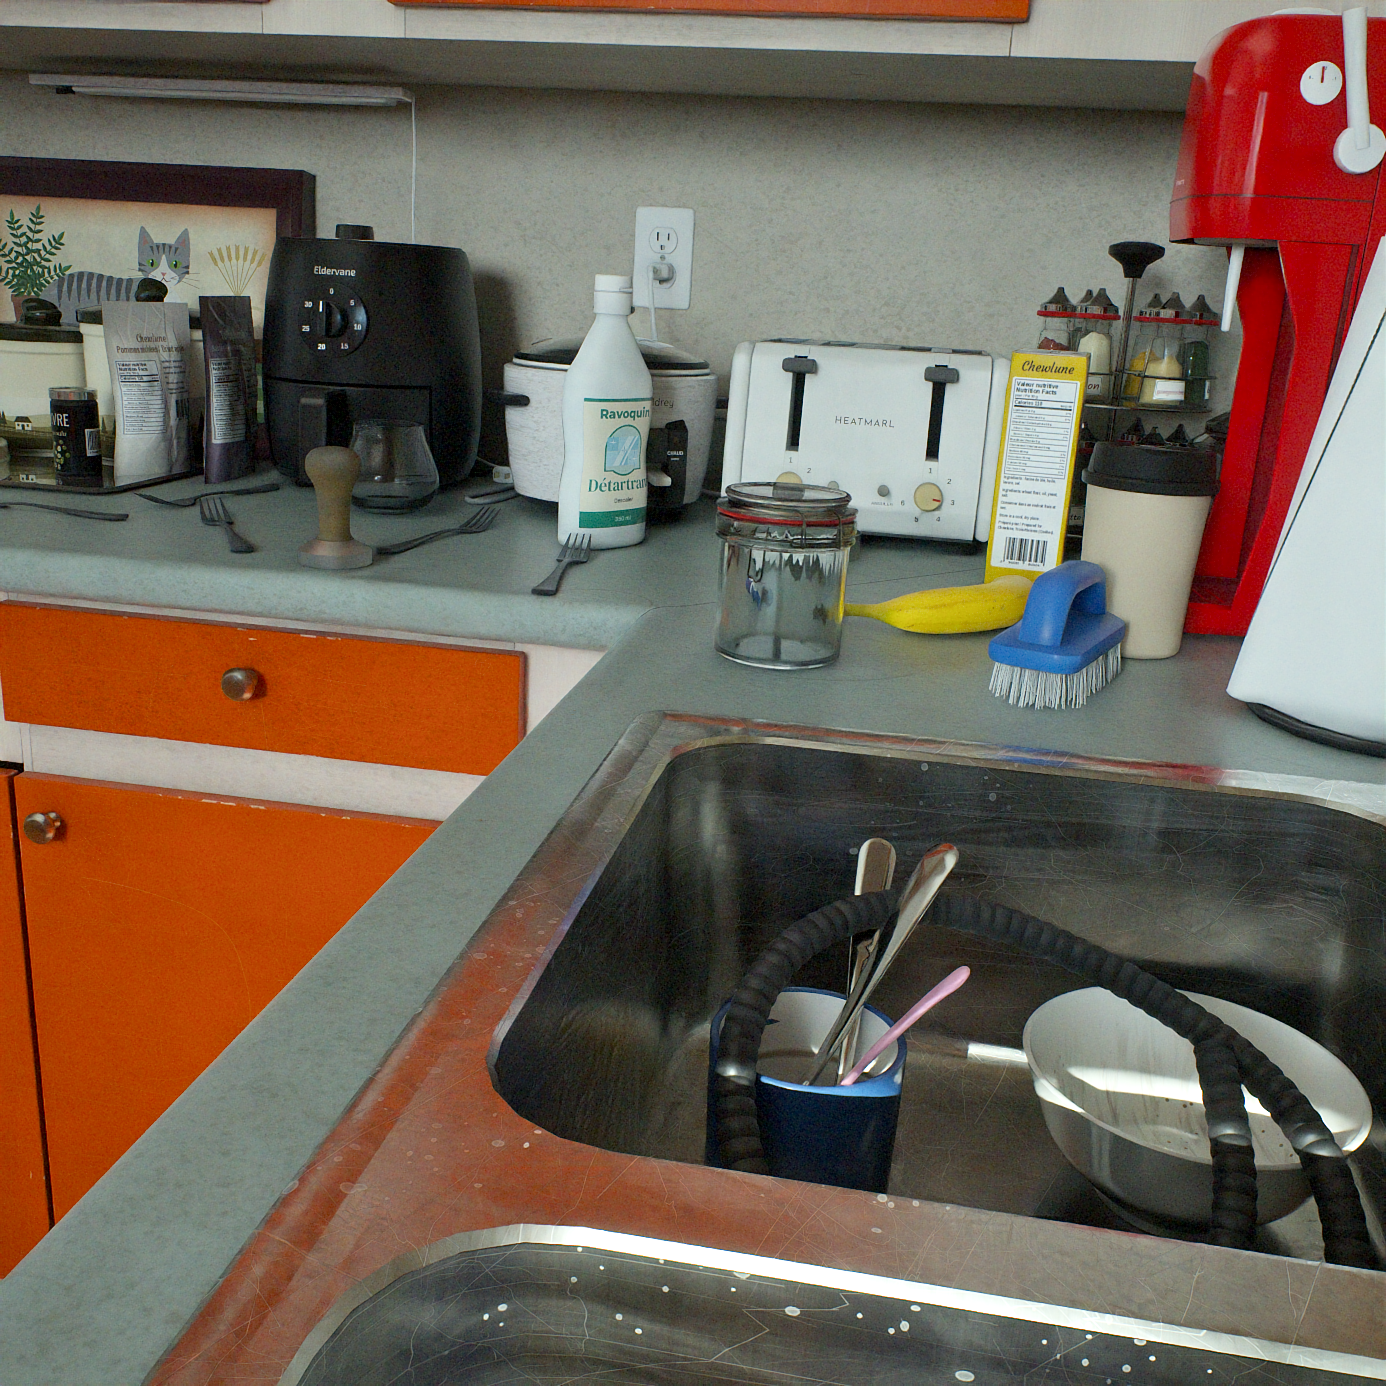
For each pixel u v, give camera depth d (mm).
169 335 1462
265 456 1655
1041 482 1076
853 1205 351
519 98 1563
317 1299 308
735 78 1399
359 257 1365
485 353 1651
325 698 1105
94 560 1069
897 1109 566
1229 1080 560
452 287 1422
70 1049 1247
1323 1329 317
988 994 730
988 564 1105
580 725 730
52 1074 1259
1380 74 895
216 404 1446
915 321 1555
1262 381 1069
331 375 1384
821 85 1412
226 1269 315
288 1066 402
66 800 1175
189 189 1634
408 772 1131
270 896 1165
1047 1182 644
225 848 1160
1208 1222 575
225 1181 351
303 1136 371
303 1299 308
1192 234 960
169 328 1464
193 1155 359
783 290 1570
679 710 752
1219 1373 314
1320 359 947
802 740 719
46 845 1191
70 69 1622
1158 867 699
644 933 644
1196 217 953
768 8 1105
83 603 1141
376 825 1129
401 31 1178
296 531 1224
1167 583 922
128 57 1499
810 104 1511
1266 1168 549
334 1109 383
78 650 1132
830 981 744
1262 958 699
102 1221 332
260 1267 315
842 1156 546
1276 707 809
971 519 1274
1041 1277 329
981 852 714
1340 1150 542
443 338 1417
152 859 1176
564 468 1203
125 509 1283
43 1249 323
